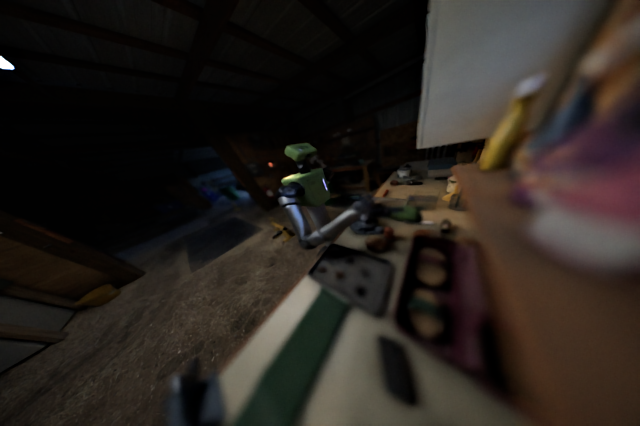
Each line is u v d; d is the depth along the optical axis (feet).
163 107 6.228
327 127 10.775
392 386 0.803
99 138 12.947
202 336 3.332
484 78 1.327
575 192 0.402
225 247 7.212
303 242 1.795
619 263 0.350
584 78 0.656
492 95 1.364
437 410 0.742
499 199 0.816
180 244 9.025
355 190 11.031
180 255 7.558
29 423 2.596
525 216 0.649
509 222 0.638
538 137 0.820
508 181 0.986
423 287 1.317
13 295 4.263
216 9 2.712
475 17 1.163
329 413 0.809
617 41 0.423
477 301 0.751
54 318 4.566
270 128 14.564
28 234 4.446
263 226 8.607
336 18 3.635
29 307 4.369
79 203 16.692
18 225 4.319
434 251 1.533
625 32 0.404
